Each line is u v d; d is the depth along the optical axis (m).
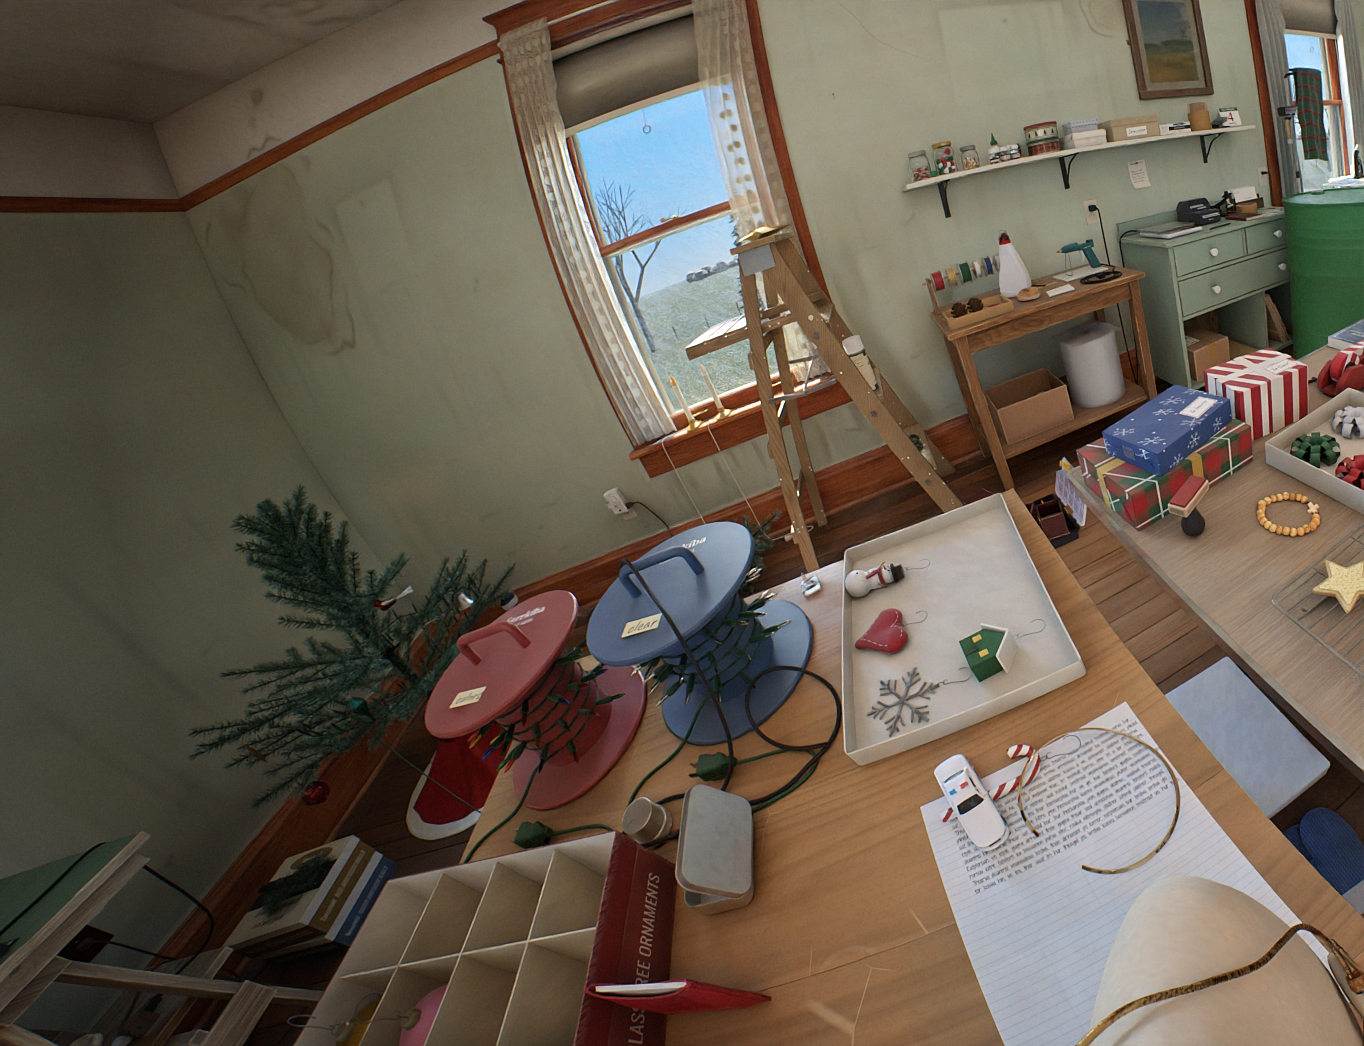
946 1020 0.153
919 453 1.565
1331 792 0.738
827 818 0.289
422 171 0.752
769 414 1.294
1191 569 0.514
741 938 0.178
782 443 1.328
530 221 1.063
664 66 1.221
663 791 0.281
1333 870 0.575
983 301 1.835
